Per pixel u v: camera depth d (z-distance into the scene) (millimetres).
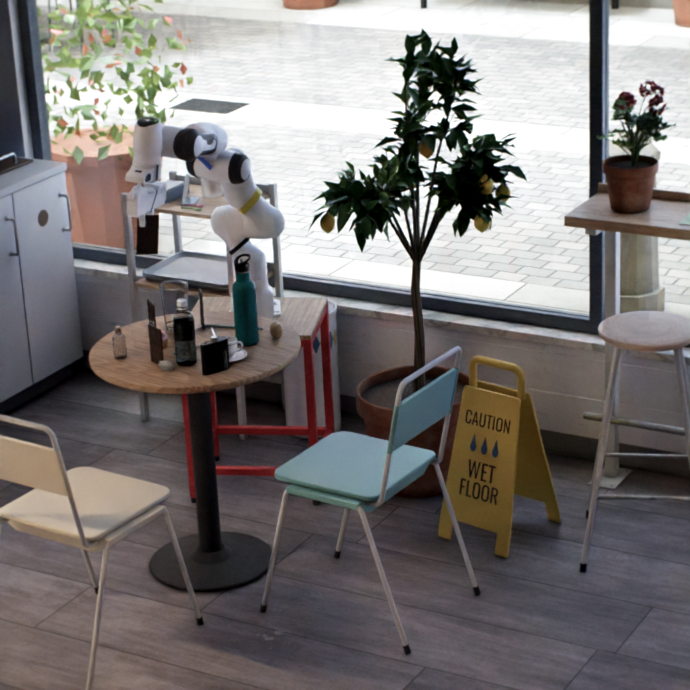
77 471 5793
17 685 5544
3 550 6365
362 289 7148
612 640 5625
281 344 5932
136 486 5672
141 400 7315
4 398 7364
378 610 5861
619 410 6704
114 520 5463
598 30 6330
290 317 6521
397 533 6345
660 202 6271
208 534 6135
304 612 5871
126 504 5559
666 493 6534
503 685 5419
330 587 6014
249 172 6140
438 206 6201
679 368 5835
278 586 6037
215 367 5724
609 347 6492
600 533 6276
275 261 7167
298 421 7090
